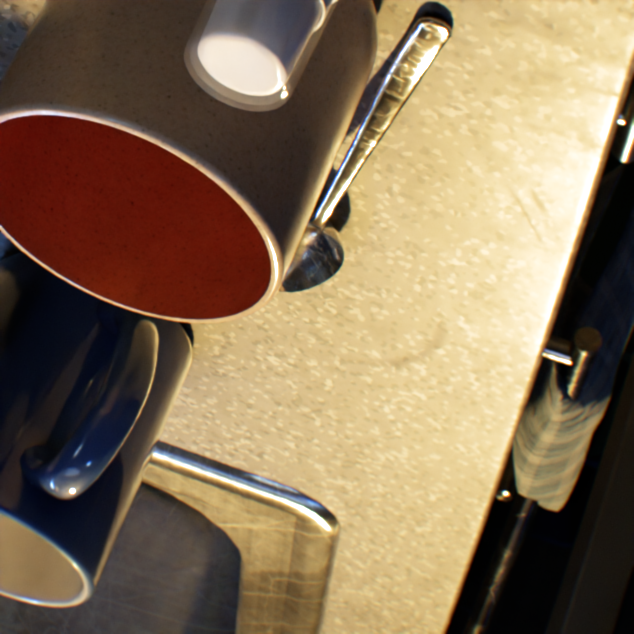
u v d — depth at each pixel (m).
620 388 1.728
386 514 0.683
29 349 0.595
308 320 0.595
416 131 0.495
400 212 0.527
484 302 0.546
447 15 0.454
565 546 2.024
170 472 0.723
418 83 0.475
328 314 0.587
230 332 0.621
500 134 0.482
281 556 0.746
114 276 0.466
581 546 1.078
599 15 0.432
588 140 0.469
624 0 0.424
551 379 0.777
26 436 0.577
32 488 0.569
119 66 0.407
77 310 0.604
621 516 1.078
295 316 0.596
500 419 0.596
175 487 0.733
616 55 0.440
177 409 0.682
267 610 0.799
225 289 0.454
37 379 0.588
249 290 0.445
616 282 0.804
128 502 0.601
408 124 0.494
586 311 0.788
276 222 0.411
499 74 0.463
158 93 0.403
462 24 0.454
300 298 0.586
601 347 0.790
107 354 0.599
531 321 0.544
